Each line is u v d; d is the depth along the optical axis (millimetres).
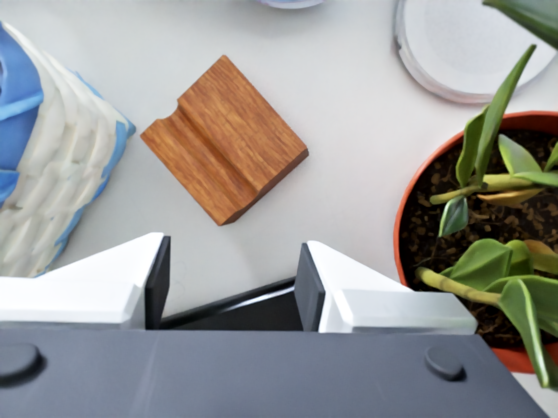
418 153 235
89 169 203
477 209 157
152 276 89
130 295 73
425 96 234
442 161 159
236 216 230
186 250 255
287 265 247
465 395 57
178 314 248
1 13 267
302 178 244
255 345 61
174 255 256
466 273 120
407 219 161
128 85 257
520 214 155
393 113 236
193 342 59
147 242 101
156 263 94
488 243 108
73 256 265
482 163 95
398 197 237
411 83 234
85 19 260
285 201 246
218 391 52
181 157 217
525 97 226
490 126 78
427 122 234
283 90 244
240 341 61
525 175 70
